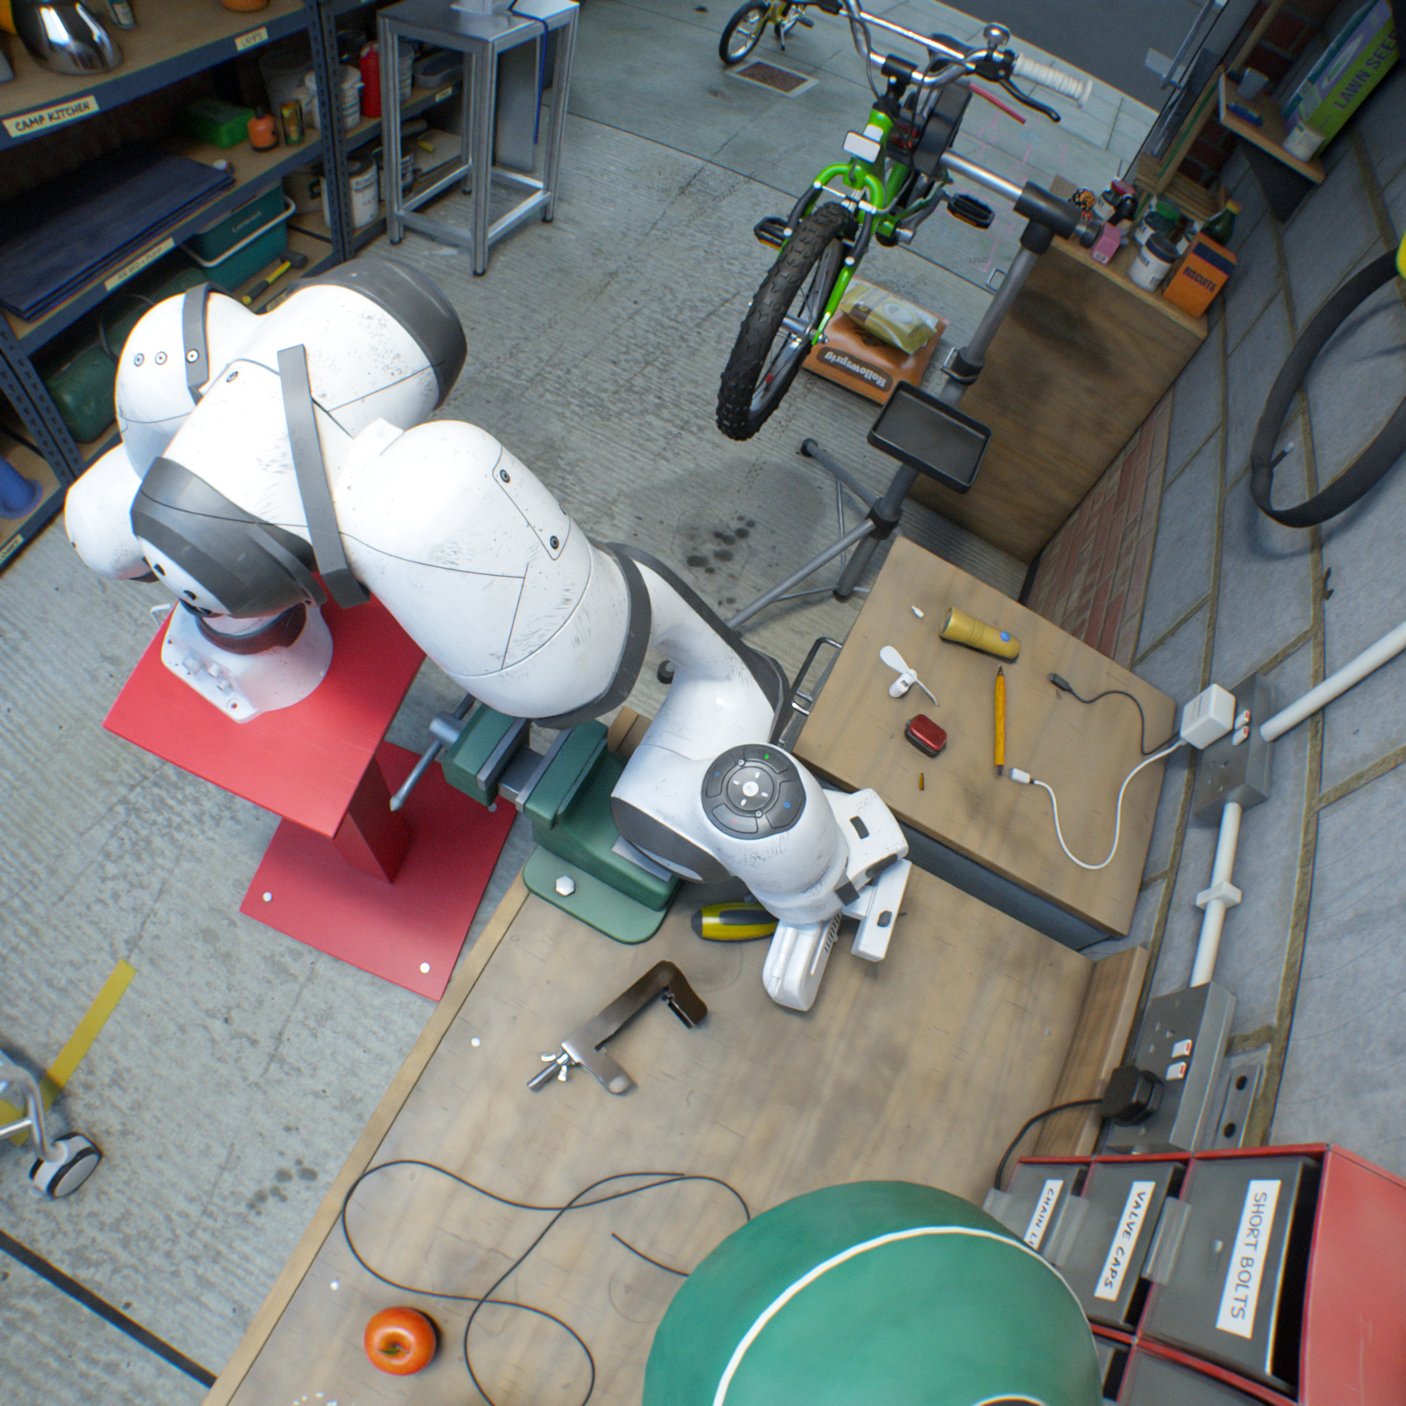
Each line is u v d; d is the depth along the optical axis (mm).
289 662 870
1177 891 828
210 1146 1310
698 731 650
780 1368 187
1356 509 768
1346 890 557
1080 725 986
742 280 2701
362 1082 1443
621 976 783
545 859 803
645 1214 686
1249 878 707
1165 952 789
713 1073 758
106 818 1532
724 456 2306
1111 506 1801
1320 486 871
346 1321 583
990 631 971
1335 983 518
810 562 1872
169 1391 1108
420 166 2487
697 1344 213
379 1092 1442
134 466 492
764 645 2056
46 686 1616
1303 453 947
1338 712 675
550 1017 752
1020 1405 161
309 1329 572
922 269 2978
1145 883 906
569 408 2277
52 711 1596
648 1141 718
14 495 1643
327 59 1741
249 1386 541
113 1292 1151
